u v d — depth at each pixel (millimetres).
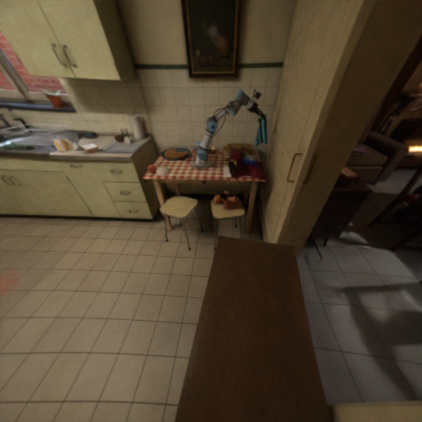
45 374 1167
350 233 2024
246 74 1593
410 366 1182
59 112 1916
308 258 1773
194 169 1645
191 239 1984
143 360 1186
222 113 1406
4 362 1227
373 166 2608
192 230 2090
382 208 2358
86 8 1199
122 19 1442
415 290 1538
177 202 1756
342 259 1761
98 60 1352
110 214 2096
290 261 1242
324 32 834
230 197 1576
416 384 1125
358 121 867
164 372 1140
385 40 698
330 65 750
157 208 2232
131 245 1927
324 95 777
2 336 1334
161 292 1527
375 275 1633
